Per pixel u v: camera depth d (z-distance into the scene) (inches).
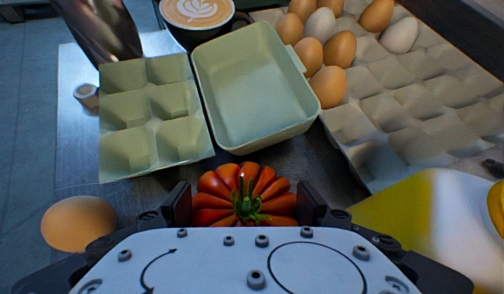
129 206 7.96
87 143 9.11
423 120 9.34
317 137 9.92
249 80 10.56
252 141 7.65
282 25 10.38
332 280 2.21
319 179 8.91
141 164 8.65
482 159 9.83
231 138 9.40
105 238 3.77
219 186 6.03
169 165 7.46
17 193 41.77
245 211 5.70
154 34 12.85
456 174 4.27
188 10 10.41
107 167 7.58
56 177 8.33
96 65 10.38
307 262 2.47
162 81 10.66
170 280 2.21
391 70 11.26
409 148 9.41
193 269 2.36
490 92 10.90
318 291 2.06
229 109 10.10
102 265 2.57
